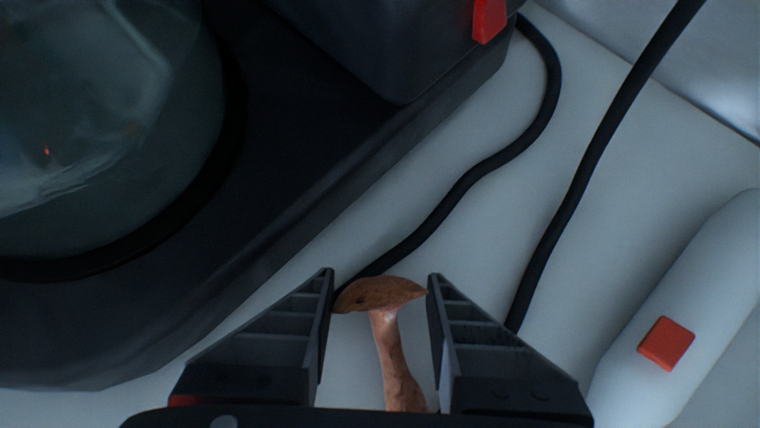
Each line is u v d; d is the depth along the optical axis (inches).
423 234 8.56
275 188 7.54
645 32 9.58
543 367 5.76
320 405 7.75
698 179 9.02
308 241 8.33
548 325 8.09
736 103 9.17
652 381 6.65
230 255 7.15
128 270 7.12
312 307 7.03
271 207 7.42
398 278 7.62
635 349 6.96
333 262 8.68
